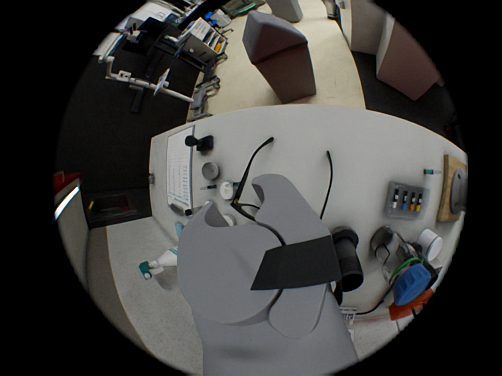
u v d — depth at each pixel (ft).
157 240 1.464
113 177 2.637
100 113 1.490
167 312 0.460
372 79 2.105
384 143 0.463
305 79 2.433
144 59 2.164
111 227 1.096
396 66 0.961
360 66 2.190
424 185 0.307
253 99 4.098
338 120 0.586
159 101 3.896
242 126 0.874
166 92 3.382
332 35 2.278
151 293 0.569
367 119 0.499
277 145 0.765
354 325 0.356
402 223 0.399
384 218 0.473
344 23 1.322
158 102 3.869
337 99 2.838
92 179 1.677
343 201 0.602
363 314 0.400
